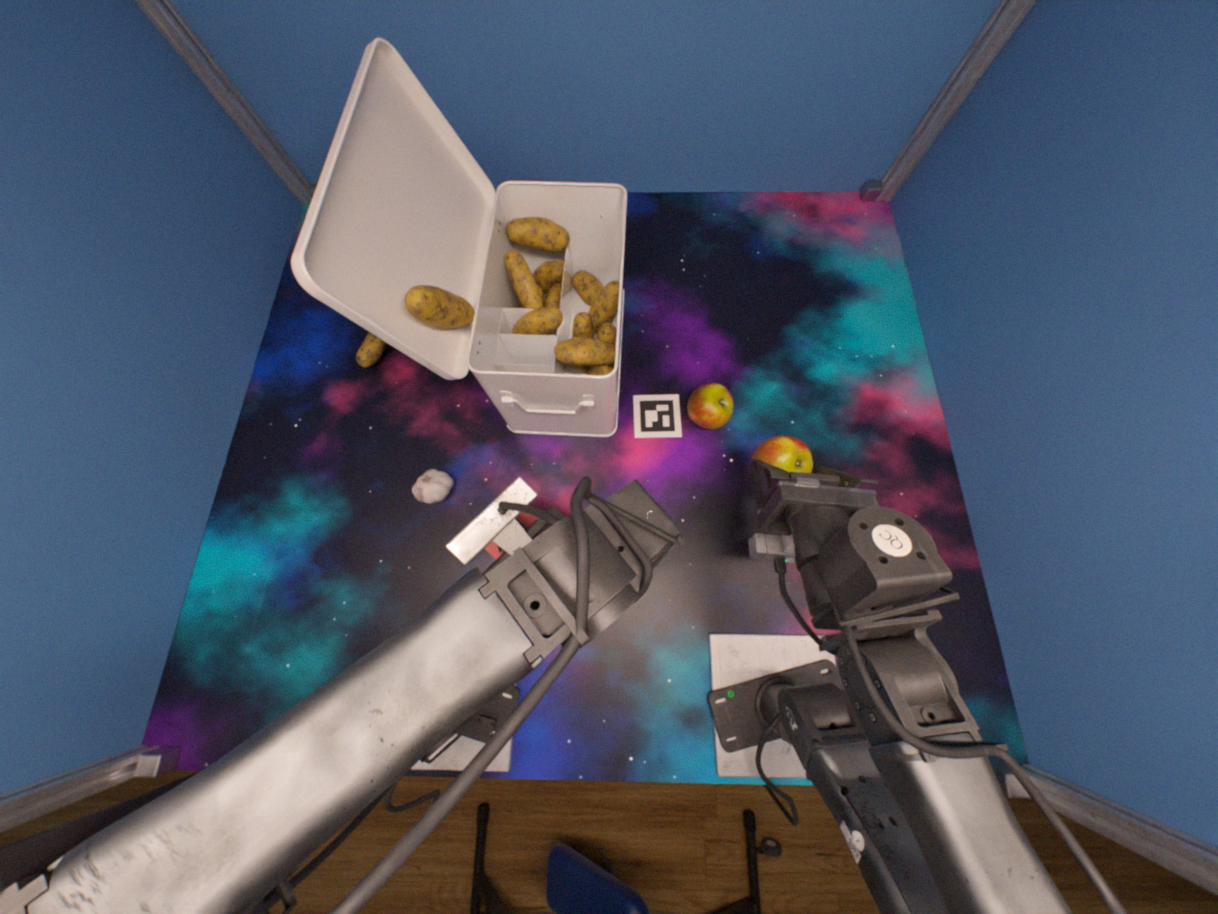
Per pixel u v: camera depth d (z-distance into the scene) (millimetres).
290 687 557
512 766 526
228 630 580
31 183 433
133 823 136
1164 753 389
